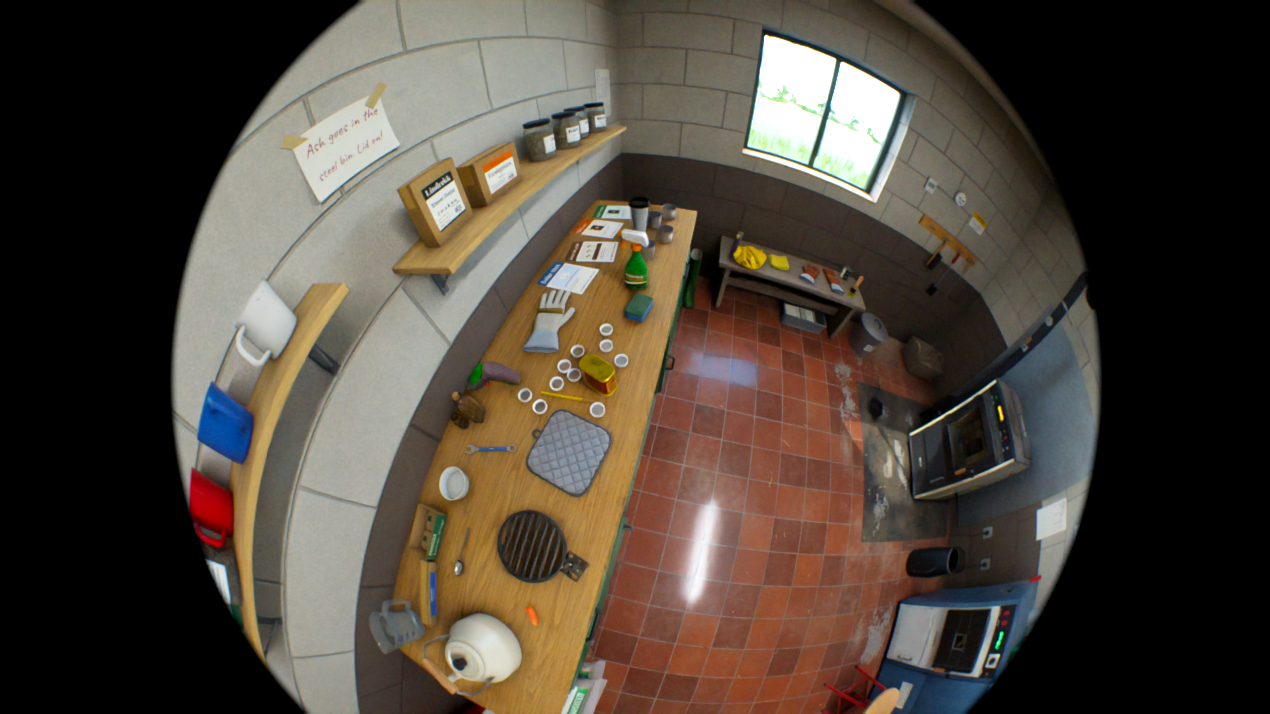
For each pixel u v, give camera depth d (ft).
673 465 4.873
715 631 3.349
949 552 2.272
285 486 0.609
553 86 1.990
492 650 1.136
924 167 2.281
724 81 2.870
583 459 2.130
